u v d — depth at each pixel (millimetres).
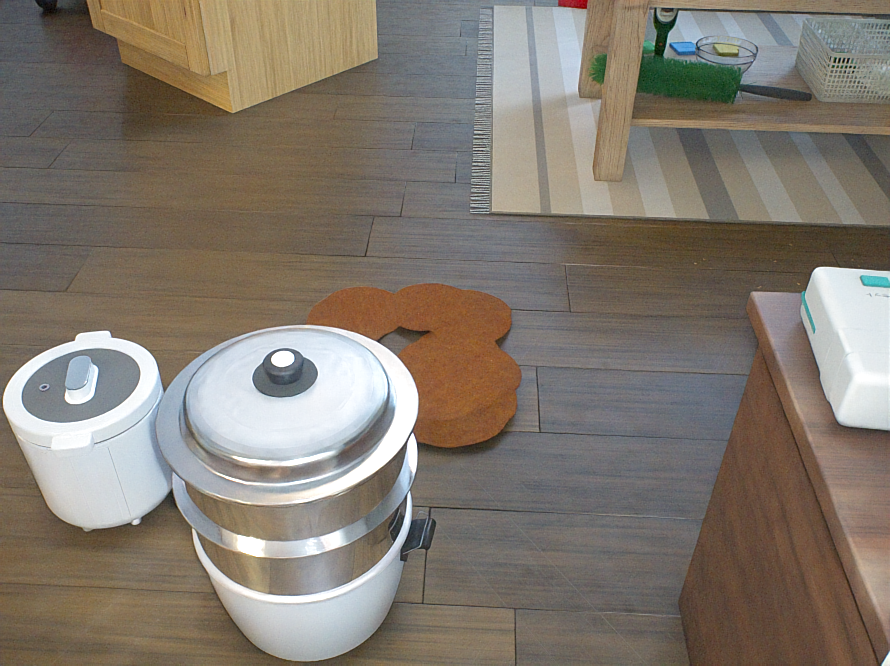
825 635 626
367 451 806
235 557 842
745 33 2635
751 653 782
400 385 882
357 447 796
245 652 994
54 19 2671
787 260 1655
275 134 2058
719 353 1432
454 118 2141
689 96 1871
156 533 1126
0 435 1262
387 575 927
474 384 1296
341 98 2228
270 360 820
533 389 1356
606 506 1171
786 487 714
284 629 906
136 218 1747
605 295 1557
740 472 834
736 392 1356
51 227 1716
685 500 1181
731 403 1336
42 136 2034
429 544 929
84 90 2247
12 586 1060
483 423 1265
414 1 2853
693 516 1160
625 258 1654
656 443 1266
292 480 775
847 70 1841
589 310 1521
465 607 1045
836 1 1641
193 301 1527
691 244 1696
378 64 2414
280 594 862
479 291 1550
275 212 1774
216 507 798
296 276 1593
